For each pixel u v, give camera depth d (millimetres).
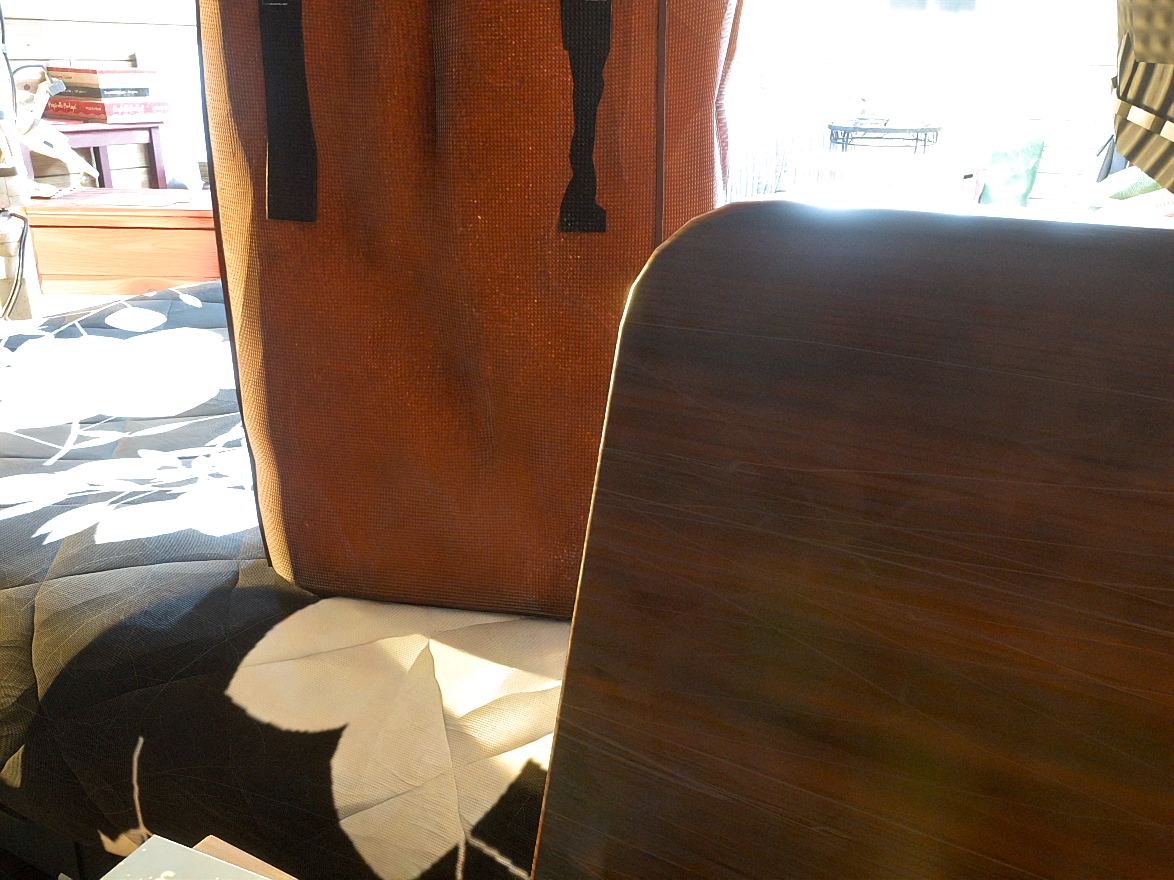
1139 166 107
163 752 588
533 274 554
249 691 599
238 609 649
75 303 2536
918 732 317
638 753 376
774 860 359
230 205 594
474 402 604
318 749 569
